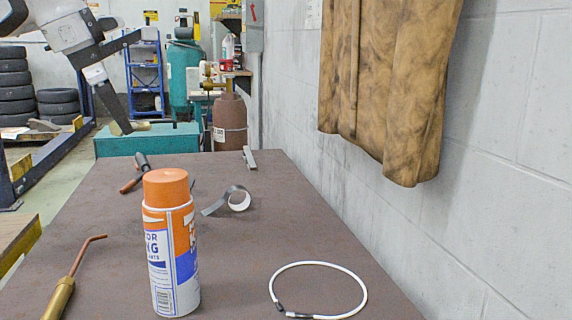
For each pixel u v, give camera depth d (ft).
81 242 2.914
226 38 9.891
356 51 2.529
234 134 6.418
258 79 7.762
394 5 2.107
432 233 2.392
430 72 1.861
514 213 1.750
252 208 3.588
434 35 1.802
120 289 2.379
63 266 2.598
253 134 9.387
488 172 1.897
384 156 2.253
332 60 3.076
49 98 19.403
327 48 3.096
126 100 22.493
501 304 1.853
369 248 3.306
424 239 2.482
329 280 2.526
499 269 1.857
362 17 2.460
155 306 2.164
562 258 1.518
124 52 20.451
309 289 2.429
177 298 2.116
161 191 1.940
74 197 3.736
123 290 2.370
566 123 1.471
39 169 12.405
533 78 1.607
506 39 1.734
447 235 2.246
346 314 2.182
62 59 21.005
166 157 5.069
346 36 2.682
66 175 12.857
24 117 19.490
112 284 2.425
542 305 1.620
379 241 3.113
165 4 21.559
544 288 1.608
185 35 19.818
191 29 19.836
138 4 21.205
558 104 1.500
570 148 1.461
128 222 3.256
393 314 2.214
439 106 2.029
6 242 2.718
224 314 2.188
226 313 2.196
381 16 2.194
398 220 2.796
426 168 2.106
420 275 2.549
